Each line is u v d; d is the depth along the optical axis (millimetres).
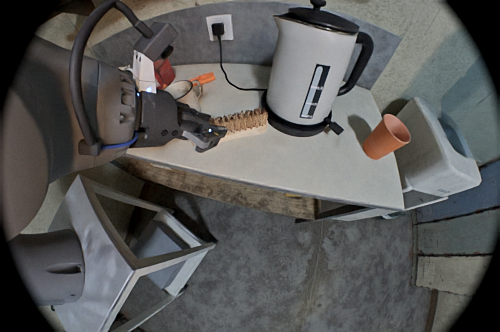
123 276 210
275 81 233
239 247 960
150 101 114
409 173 313
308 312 720
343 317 664
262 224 1031
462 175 167
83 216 263
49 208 332
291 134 297
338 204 761
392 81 338
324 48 141
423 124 261
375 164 269
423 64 227
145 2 242
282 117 281
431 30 134
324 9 229
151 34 76
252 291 817
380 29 213
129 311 663
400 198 231
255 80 400
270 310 747
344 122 323
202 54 434
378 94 408
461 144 210
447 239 499
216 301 780
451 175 185
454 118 287
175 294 641
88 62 52
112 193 476
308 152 285
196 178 779
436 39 143
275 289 818
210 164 277
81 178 327
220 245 967
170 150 295
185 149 294
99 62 61
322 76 178
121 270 215
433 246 603
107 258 223
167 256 384
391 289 696
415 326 444
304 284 822
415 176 290
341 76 184
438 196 315
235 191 744
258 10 274
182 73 448
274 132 308
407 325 480
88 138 59
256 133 298
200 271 878
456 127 241
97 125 67
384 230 937
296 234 989
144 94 108
